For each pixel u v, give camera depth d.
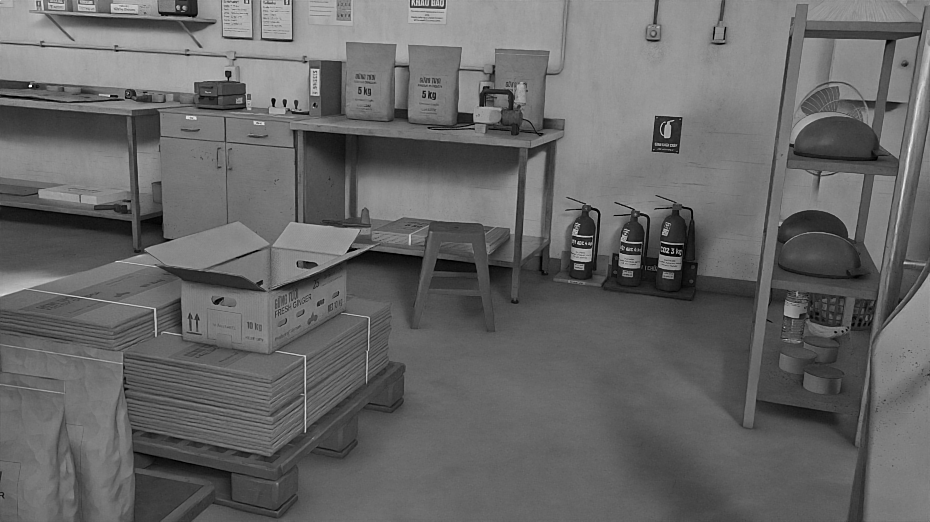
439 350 3.771
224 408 2.434
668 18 4.696
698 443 2.975
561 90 4.960
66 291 2.811
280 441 2.447
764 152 4.682
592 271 5.115
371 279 4.868
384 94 4.921
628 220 4.992
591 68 4.880
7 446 1.681
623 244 4.844
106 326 2.515
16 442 1.681
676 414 3.207
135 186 5.139
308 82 5.456
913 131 1.812
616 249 5.050
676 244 4.742
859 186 4.570
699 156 4.793
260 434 2.409
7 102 5.261
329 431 2.629
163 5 5.501
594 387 3.430
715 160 4.771
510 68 4.798
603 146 4.950
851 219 4.615
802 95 4.565
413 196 5.390
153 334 2.683
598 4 4.797
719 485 2.689
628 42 4.788
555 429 3.031
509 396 3.302
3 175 6.389
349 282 4.786
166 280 2.984
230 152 4.997
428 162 5.311
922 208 4.499
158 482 2.173
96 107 5.066
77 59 5.971
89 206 5.416
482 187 5.233
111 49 5.842
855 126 2.925
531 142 4.294
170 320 2.758
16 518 1.682
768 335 3.725
